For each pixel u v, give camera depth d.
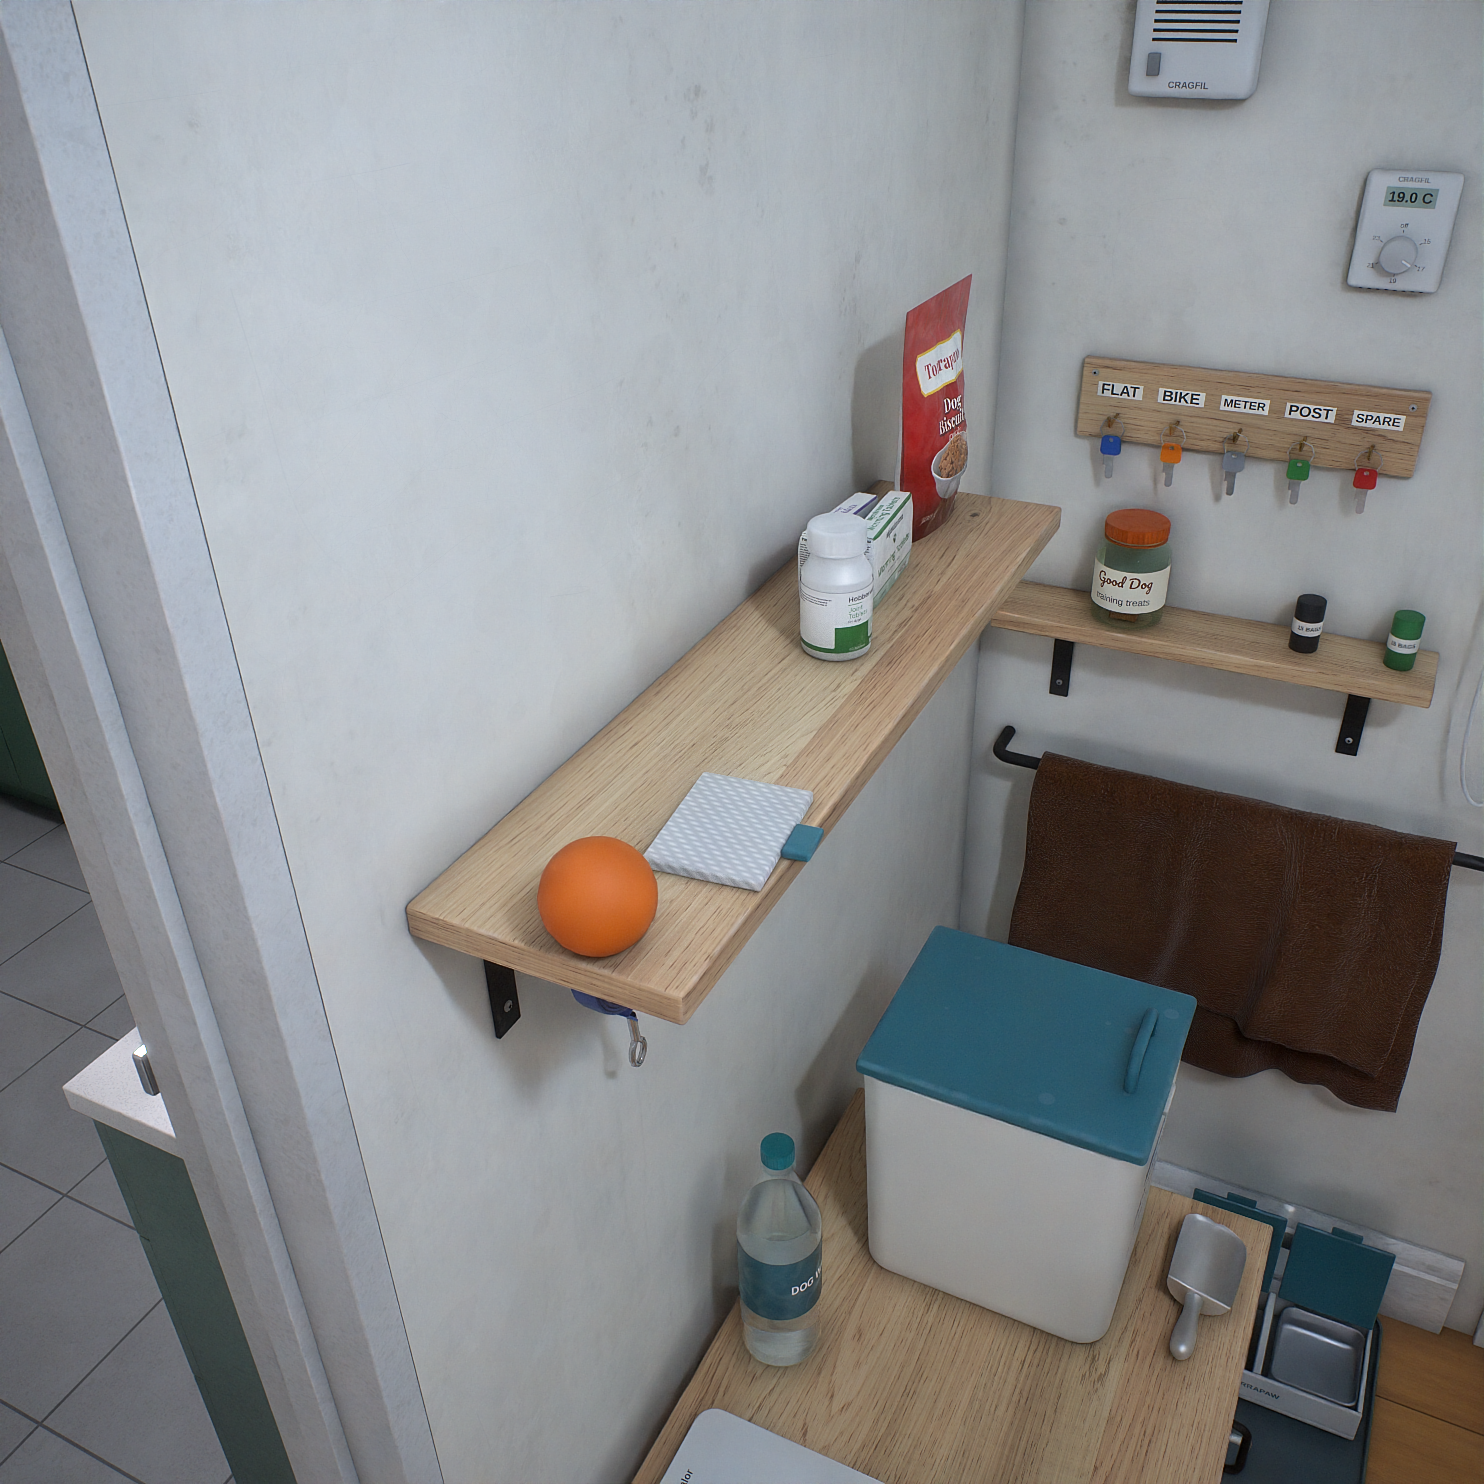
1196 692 1.694
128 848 0.661
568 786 0.876
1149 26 1.334
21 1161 2.336
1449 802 1.618
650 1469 1.257
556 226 0.767
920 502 1.168
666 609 0.985
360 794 0.720
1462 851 1.641
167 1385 1.975
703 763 0.895
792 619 1.068
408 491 0.702
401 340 0.673
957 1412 1.297
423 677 0.747
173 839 0.662
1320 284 1.412
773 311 1.036
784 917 1.350
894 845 1.643
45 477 0.568
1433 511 1.470
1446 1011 1.755
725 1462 1.242
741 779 0.863
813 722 0.936
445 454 0.722
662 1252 1.250
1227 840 1.691
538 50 0.719
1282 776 1.697
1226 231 1.427
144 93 0.516
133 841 0.656
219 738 0.622
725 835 0.812
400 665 0.727
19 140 0.485
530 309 0.762
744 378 1.017
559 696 0.879
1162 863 1.737
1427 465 1.450
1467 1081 1.791
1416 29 1.272
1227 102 1.370
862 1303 1.399
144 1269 2.144
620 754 0.907
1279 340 1.455
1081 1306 1.319
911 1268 1.407
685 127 0.866
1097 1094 1.238
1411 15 1.269
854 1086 1.716
